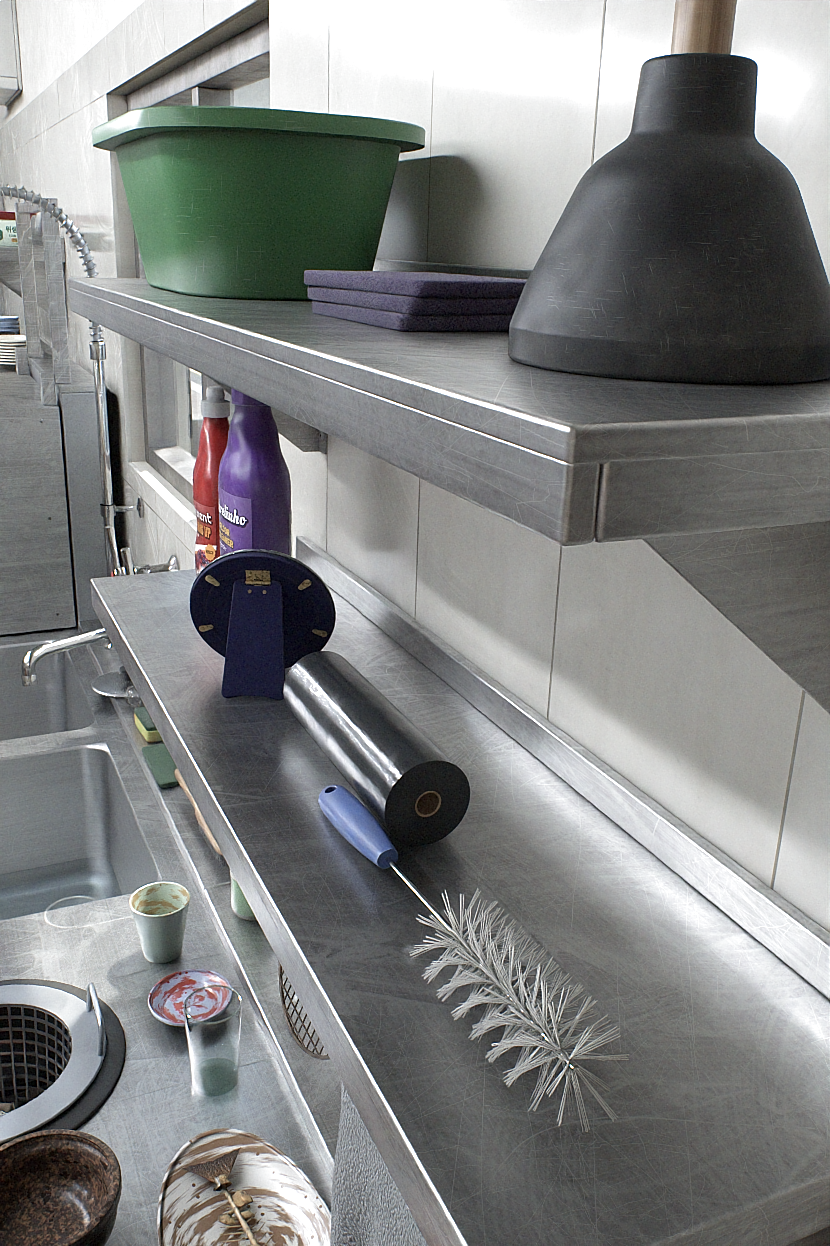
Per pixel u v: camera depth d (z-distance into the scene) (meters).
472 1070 0.519
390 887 0.664
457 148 0.868
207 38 1.528
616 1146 0.478
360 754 0.731
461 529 0.937
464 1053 0.529
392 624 1.073
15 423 2.346
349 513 1.182
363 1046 0.532
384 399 0.406
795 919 0.594
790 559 0.422
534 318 0.423
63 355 2.375
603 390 0.367
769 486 0.329
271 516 1.008
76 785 1.983
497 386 0.368
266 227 0.797
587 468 0.299
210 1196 1.041
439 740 0.862
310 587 0.931
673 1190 0.456
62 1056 1.272
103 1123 1.133
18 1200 1.017
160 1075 1.201
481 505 0.345
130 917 1.476
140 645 1.040
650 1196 0.453
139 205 0.915
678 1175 0.464
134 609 1.139
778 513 0.334
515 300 0.599
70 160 2.682
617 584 0.732
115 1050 1.226
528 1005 0.513
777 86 0.553
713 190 0.391
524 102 0.771
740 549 0.410
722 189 0.391
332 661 0.850
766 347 0.390
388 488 1.075
